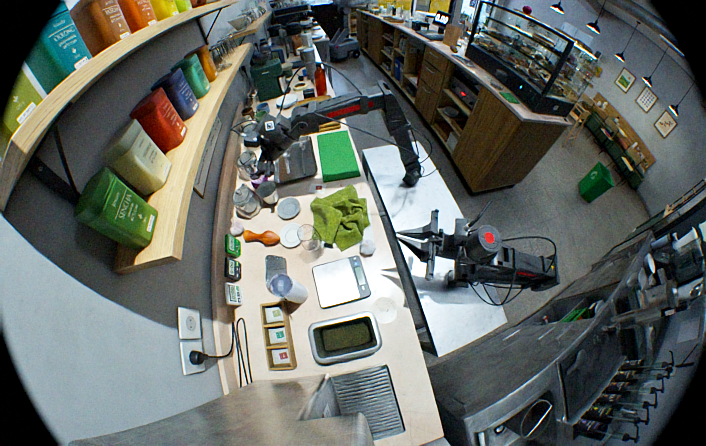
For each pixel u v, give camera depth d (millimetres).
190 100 371
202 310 470
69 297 106
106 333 158
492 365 760
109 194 156
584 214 1761
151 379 211
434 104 1929
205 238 581
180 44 403
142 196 282
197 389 319
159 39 293
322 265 618
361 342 517
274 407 251
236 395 313
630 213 1773
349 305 587
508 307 1370
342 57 3218
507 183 1759
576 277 1415
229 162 814
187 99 358
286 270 609
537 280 455
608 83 1886
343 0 2359
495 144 1302
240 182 803
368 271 633
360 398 430
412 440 389
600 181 1518
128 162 207
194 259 499
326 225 684
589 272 1419
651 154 1386
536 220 1729
